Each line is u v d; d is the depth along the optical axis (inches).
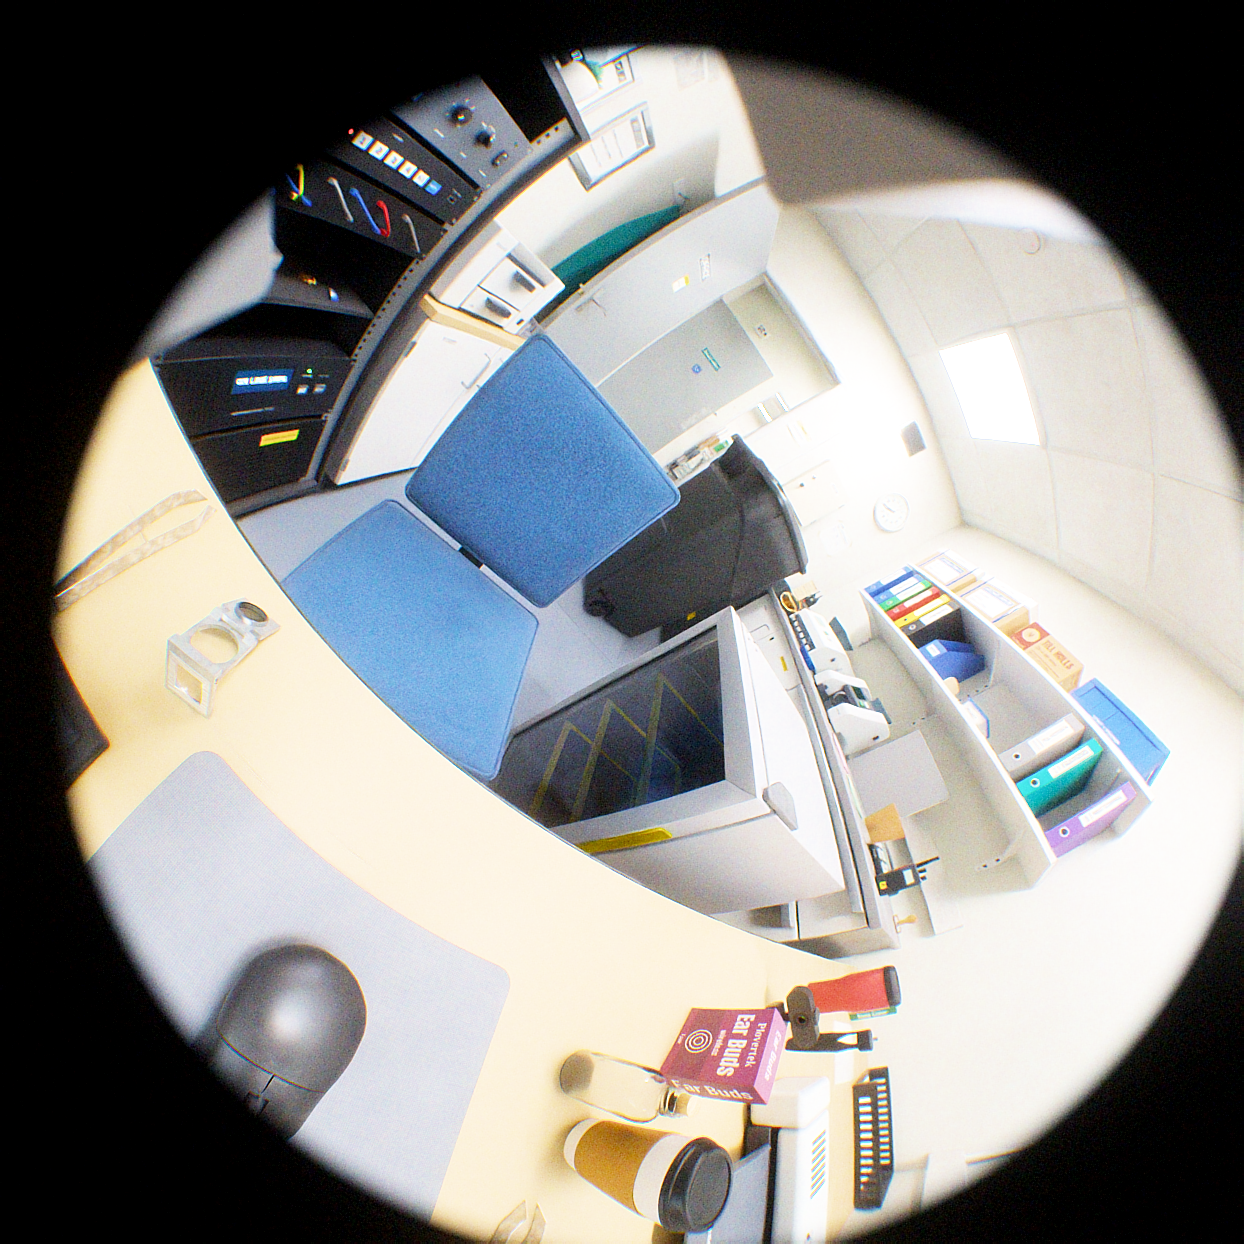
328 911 3.91
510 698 24.37
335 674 6.39
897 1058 18.60
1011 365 29.77
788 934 25.03
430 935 5.35
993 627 41.60
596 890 10.11
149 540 2.29
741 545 61.48
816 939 24.08
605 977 8.30
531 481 22.88
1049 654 32.30
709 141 17.80
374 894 4.98
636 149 17.17
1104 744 20.01
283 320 10.77
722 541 60.70
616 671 34.29
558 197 21.98
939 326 39.30
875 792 41.47
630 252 32.13
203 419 8.60
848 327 56.31
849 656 75.96
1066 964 13.69
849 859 26.23
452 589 23.29
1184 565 14.80
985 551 65.42
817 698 46.81
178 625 3.08
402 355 20.60
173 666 2.62
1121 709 19.96
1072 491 33.20
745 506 56.34
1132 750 16.84
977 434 50.36
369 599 17.22
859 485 79.95
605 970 8.46
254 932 2.49
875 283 44.52
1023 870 24.95
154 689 2.40
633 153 17.81
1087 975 10.95
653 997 9.07
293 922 3.22
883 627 66.06
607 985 8.15
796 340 97.99
